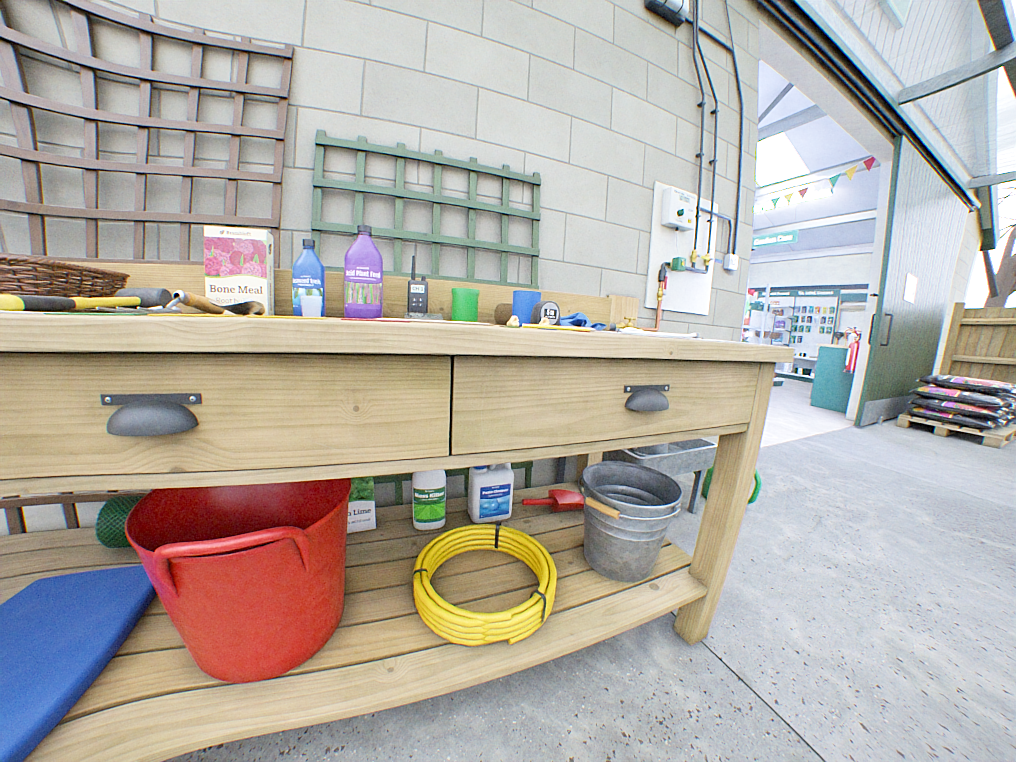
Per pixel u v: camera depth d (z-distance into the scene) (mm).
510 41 1238
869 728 552
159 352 307
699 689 669
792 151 4958
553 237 1470
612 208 1553
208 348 299
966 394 2636
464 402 433
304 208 1107
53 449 274
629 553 761
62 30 772
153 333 278
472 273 1318
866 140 2634
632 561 766
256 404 345
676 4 1383
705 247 1804
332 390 372
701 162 1663
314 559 506
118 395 290
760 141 4923
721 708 619
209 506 631
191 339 292
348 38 1037
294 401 359
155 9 825
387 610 670
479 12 1171
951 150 3238
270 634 464
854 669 669
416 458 428
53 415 270
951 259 3596
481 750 552
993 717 590
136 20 800
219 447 337
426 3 1098
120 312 434
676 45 1524
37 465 271
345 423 383
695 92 1618
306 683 490
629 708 637
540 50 1289
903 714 576
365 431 393
